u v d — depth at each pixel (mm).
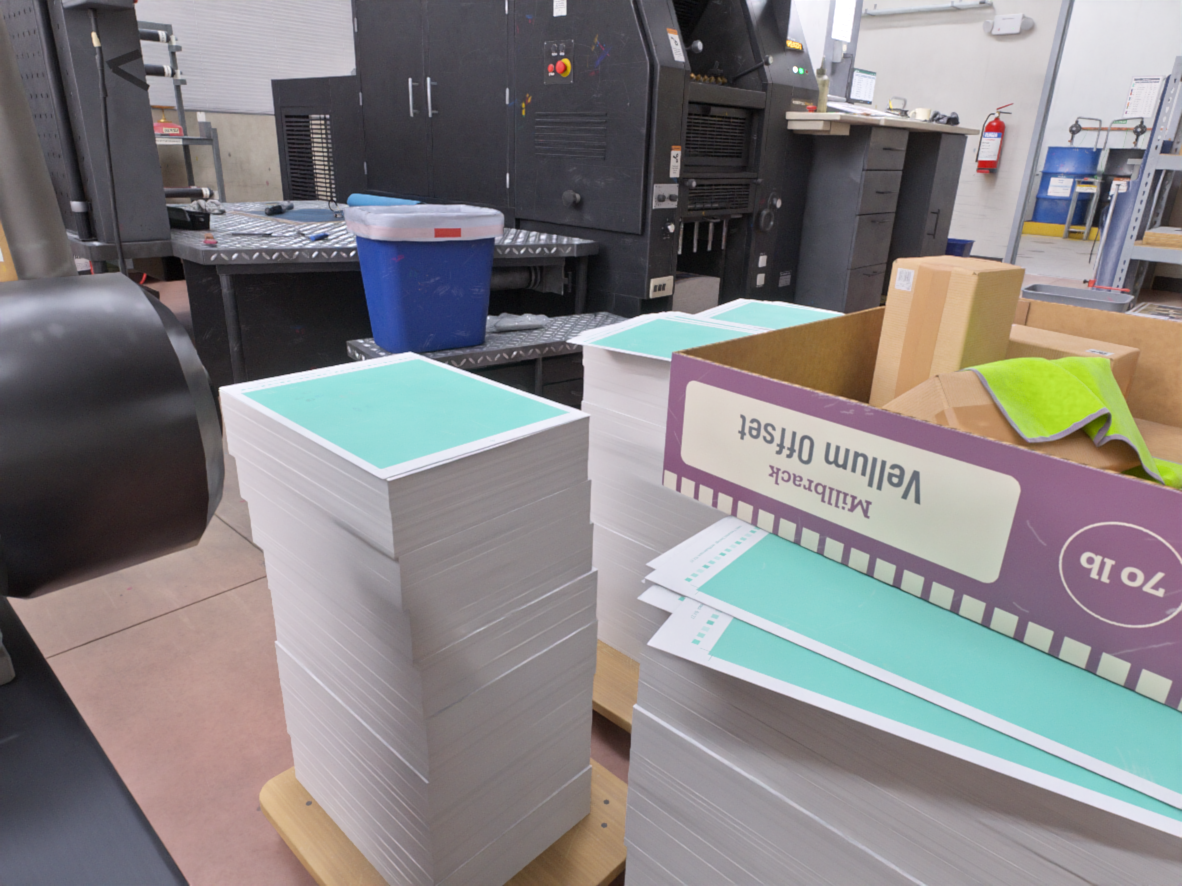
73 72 2138
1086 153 9027
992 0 5888
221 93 4900
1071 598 387
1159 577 357
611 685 1176
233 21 4846
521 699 787
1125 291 3870
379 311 2169
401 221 2005
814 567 479
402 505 609
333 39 5329
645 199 2669
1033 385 514
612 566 1213
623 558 1192
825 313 1453
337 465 644
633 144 2621
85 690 1232
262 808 948
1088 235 9088
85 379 118
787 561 485
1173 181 5404
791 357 656
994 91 6024
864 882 431
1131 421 527
